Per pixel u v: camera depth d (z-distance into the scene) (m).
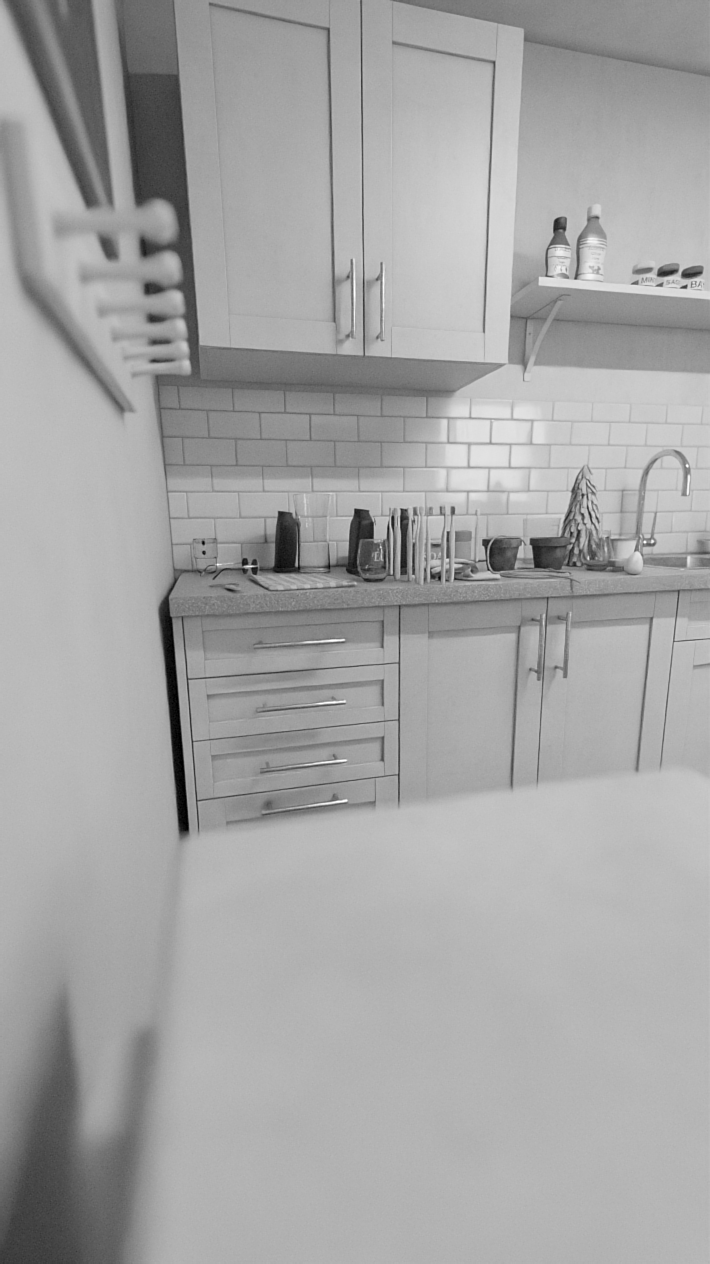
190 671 1.222
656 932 0.291
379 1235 0.171
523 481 1.944
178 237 1.557
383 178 1.353
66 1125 0.371
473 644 1.389
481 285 1.466
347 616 1.286
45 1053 0.338
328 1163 0.190
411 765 1.404
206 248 1.290
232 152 1.274
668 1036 0.234
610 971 0.266
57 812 0.386
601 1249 0.168
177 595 1.171
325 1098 0.210
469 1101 0.209
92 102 0.661
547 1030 0.237
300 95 1.285
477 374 1.621
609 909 0.308
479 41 1.348
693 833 0.380
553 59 1.708
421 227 1.402
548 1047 0.229
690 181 1.887
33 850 0.335
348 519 1.818
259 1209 0.178
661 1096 0.210
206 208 1.275
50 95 0.503
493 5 1.564
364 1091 0.213
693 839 0.373
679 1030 0.237
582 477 1.691
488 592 1.318
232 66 1.244
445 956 0.276
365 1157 0.191
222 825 1.311
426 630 1.341
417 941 0.286
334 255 1.359
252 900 0.318
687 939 0.286
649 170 1.846
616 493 2.042
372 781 1.386
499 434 1.888
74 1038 0.397
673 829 0.385
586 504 1.677
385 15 1.290
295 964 0.272
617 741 1.559
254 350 1.367
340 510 1.806
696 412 2.057
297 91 1.282
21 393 0.372
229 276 1.319
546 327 1.765
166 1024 0.244
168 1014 0.249
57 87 0.494
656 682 1.542
